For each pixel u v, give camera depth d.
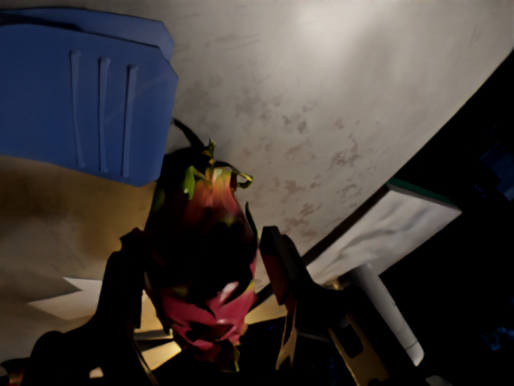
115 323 0.073
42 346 0.060
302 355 0.067
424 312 5.273
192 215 0.112
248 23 0.092
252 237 0.136
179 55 0.093
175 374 1.637
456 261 1.682
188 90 0.106
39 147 0.060
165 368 1.678
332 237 0.311
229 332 0.123
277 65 0.110
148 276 0.115
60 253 0.159
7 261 0.146
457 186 1.944
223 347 0.129
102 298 0.083
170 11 0.080
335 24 0.102
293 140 0.150
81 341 0.069
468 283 2.552
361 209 0.279
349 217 0.292
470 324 2.415
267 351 3.594
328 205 0.227
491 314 2.254
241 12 0.088
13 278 0.162
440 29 0.116
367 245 0.368
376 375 0.073
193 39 0.090
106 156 0.065
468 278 1.783
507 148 2.104
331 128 0.152
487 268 1.596
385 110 0.154
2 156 0.095
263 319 0.546
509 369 3.333
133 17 0.073
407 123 0.172
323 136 0.155
